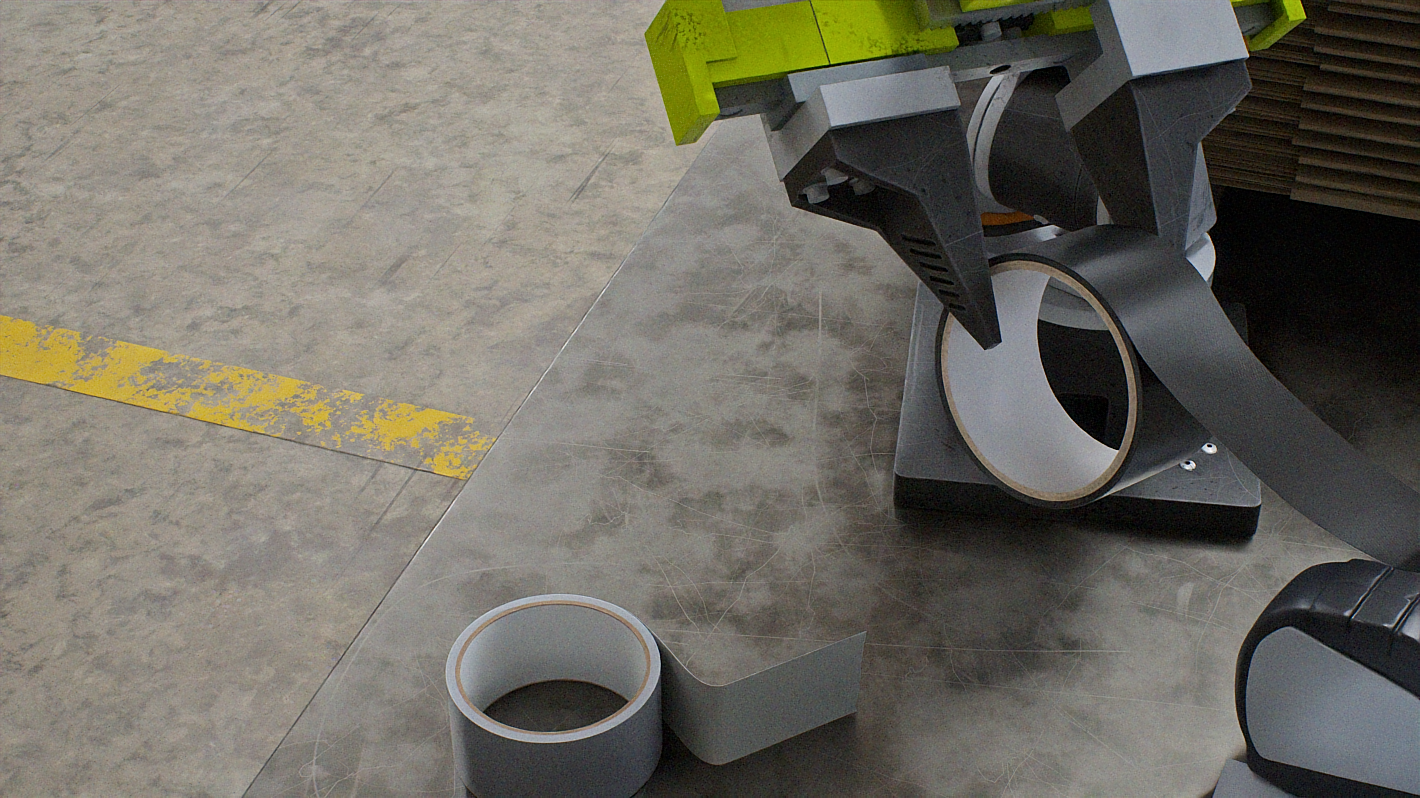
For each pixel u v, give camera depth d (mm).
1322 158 970
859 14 581
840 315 983
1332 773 731
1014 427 613
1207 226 868
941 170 568
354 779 757
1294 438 554
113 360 2472
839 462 898
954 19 580
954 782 755
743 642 812
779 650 808
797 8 576
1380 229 1039
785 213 1052
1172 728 775
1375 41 929
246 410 2396
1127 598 830
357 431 2365
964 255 571
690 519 869
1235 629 816
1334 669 710
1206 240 877
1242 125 978
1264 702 735
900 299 993
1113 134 603
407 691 791
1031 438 613
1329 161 968
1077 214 810
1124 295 561
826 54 575
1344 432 913
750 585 837
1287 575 841
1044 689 791
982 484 862
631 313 985
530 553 852
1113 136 603
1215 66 601
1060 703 786
